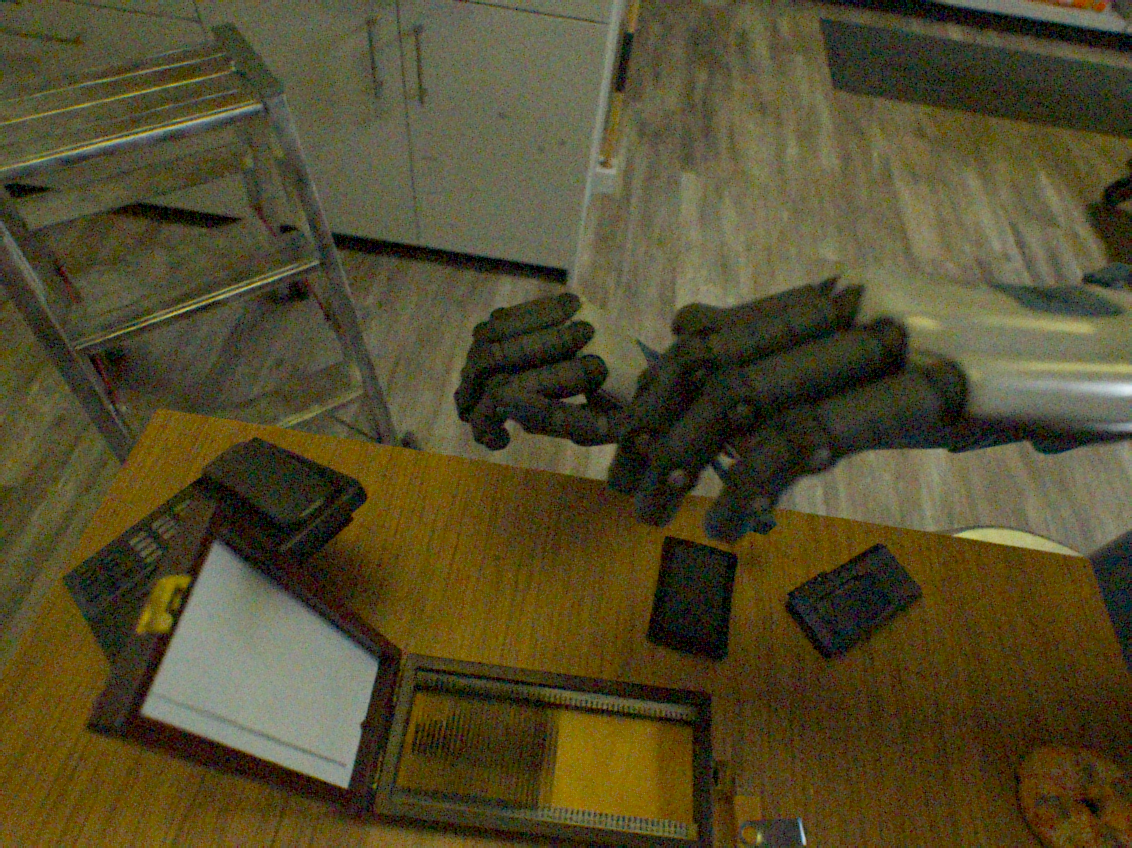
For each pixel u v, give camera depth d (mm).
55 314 961
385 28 1347
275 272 1081
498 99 1437
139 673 290
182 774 483
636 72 2552
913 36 2921
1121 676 587
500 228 1713
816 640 571
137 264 1386
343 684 461
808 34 2860
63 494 1398
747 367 287
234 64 986
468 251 1787
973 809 517
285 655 404
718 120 2416
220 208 1776
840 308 292
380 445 652
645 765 511
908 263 2063
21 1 1396
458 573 587
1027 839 508
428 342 1715
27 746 484
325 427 1546
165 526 541
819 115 2499
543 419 447
